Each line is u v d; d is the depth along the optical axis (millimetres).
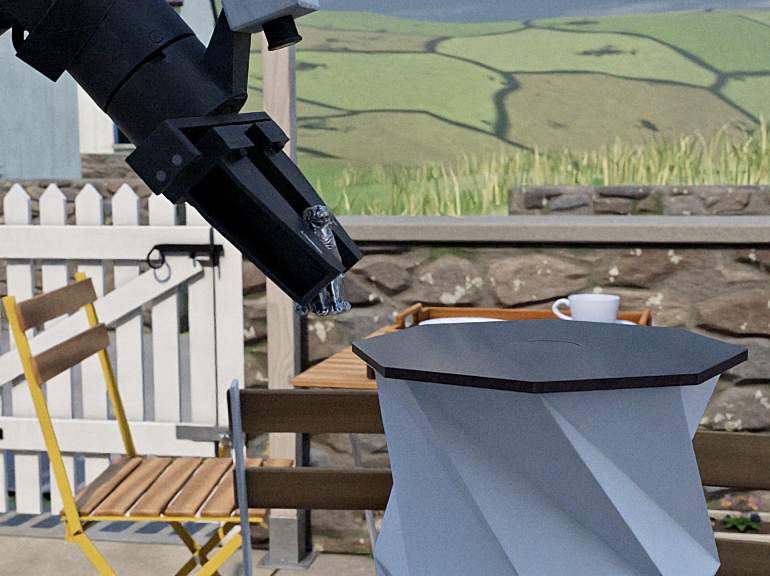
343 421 1356
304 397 1349
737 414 3156
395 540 529
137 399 3504
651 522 488
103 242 3448
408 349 521
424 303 3285
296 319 3279
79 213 3476
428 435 501
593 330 569
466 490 482
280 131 640
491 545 486
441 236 3236
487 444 484
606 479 472
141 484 2353
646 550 474
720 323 3140
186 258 3405
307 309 591
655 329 571
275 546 3322
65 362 2278
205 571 2194
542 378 454
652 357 496
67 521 2188
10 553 3443
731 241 3094
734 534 2973
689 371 465
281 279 575
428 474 508
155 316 3465
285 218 566
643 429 478
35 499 3601
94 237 3452
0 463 3610
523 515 478
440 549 494
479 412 476
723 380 3154
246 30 586
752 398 3145
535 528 477
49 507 3877
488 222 3231
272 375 3275
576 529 481
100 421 3513
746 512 3149
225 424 3436
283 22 581
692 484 500
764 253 3100
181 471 2444
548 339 544
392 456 518
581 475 468
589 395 462
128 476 2445
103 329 2537
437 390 481
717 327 3142
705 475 1137
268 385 3397
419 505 505
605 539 481
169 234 3407
